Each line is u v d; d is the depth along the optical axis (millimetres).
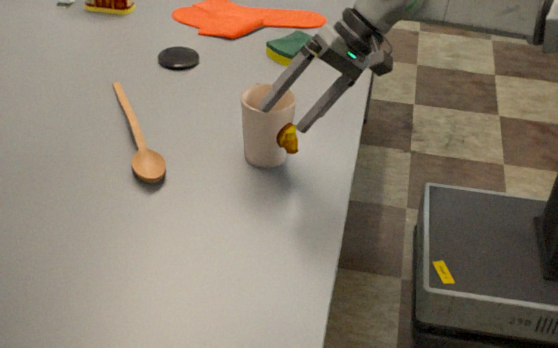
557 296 1632
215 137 1190
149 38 1445
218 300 914
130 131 1192
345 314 1889
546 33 953
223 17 1503
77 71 1334
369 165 2399
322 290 935
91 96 1270
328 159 1157
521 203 1884
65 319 879
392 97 2740
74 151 1143
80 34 1446
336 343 1814
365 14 997
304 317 898
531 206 1877
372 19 995
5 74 1314
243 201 1066
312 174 1124
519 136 2572
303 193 1087
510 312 1623
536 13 967
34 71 1327
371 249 2085
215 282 937
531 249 1749
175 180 1098
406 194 2289
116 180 1091
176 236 1002
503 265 1702
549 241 1701
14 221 1011
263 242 1000
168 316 890
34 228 1001
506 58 3021
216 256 975
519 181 2368
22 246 973
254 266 963
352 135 1212
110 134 1183
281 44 1392
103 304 900
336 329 1849
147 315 889
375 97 2734
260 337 871
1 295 904
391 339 1832
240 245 993
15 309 887
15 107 1232
